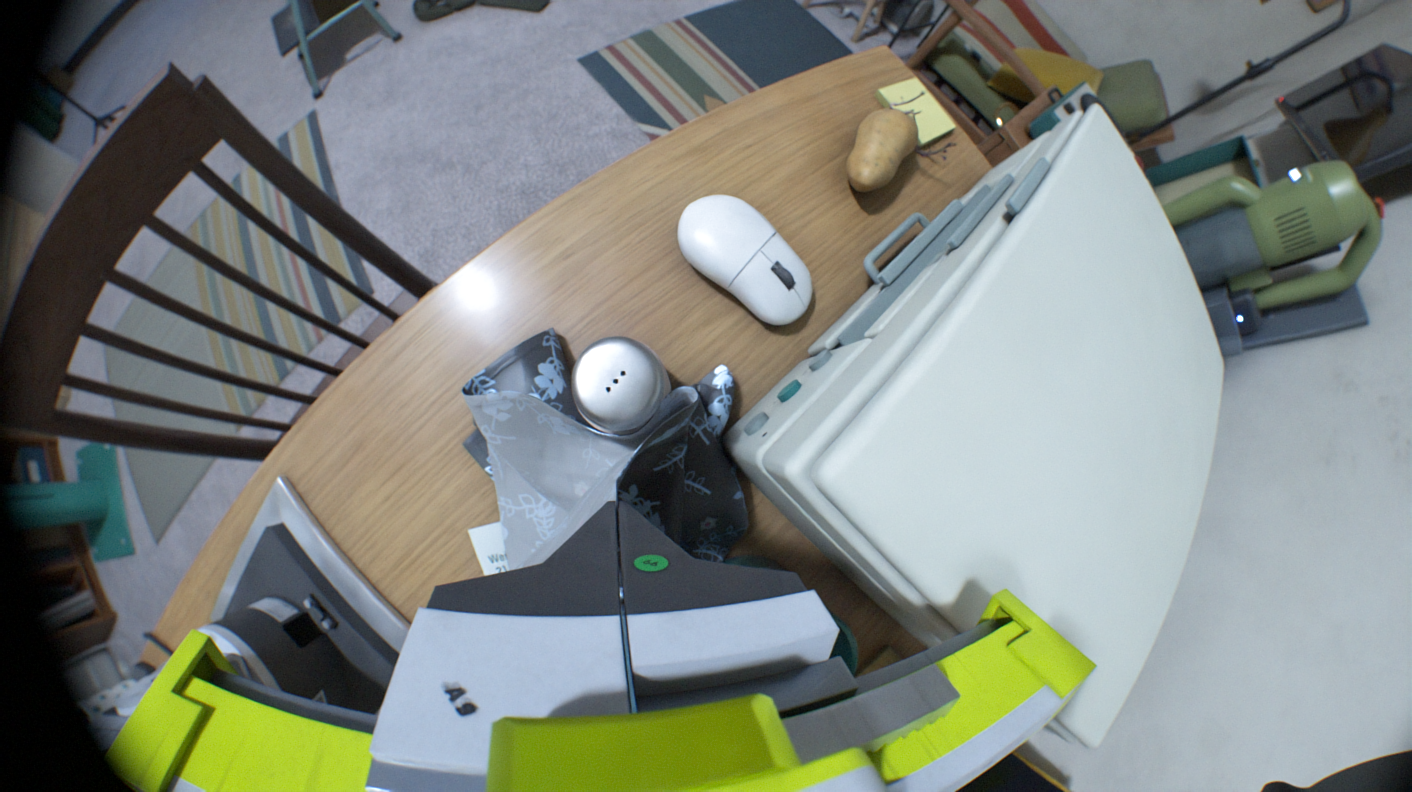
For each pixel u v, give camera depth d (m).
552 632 0.050
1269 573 0.149
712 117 0.312
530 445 0.201
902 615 0.202
